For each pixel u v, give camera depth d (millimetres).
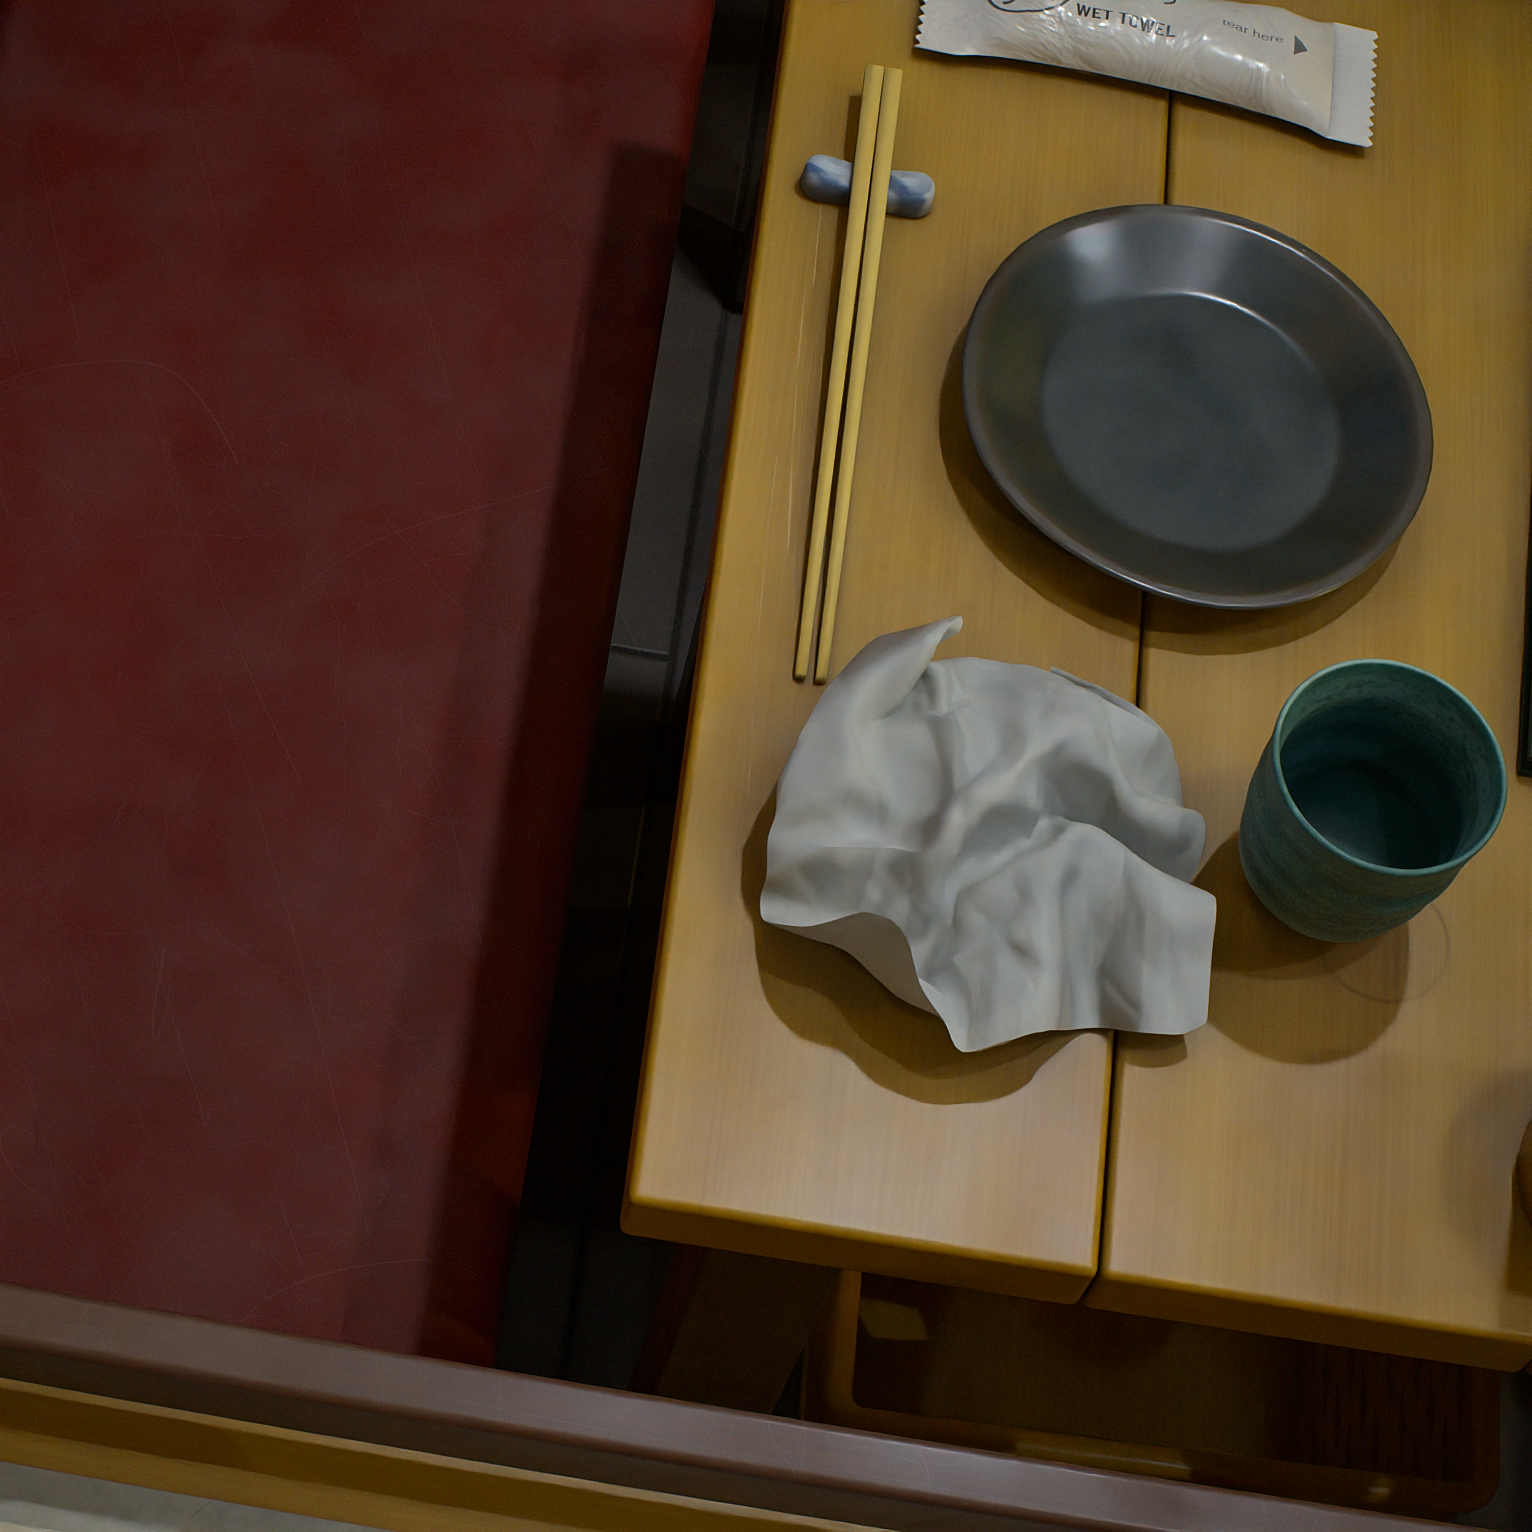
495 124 1467
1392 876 966
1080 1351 1719
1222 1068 1018
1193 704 1072
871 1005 1013
